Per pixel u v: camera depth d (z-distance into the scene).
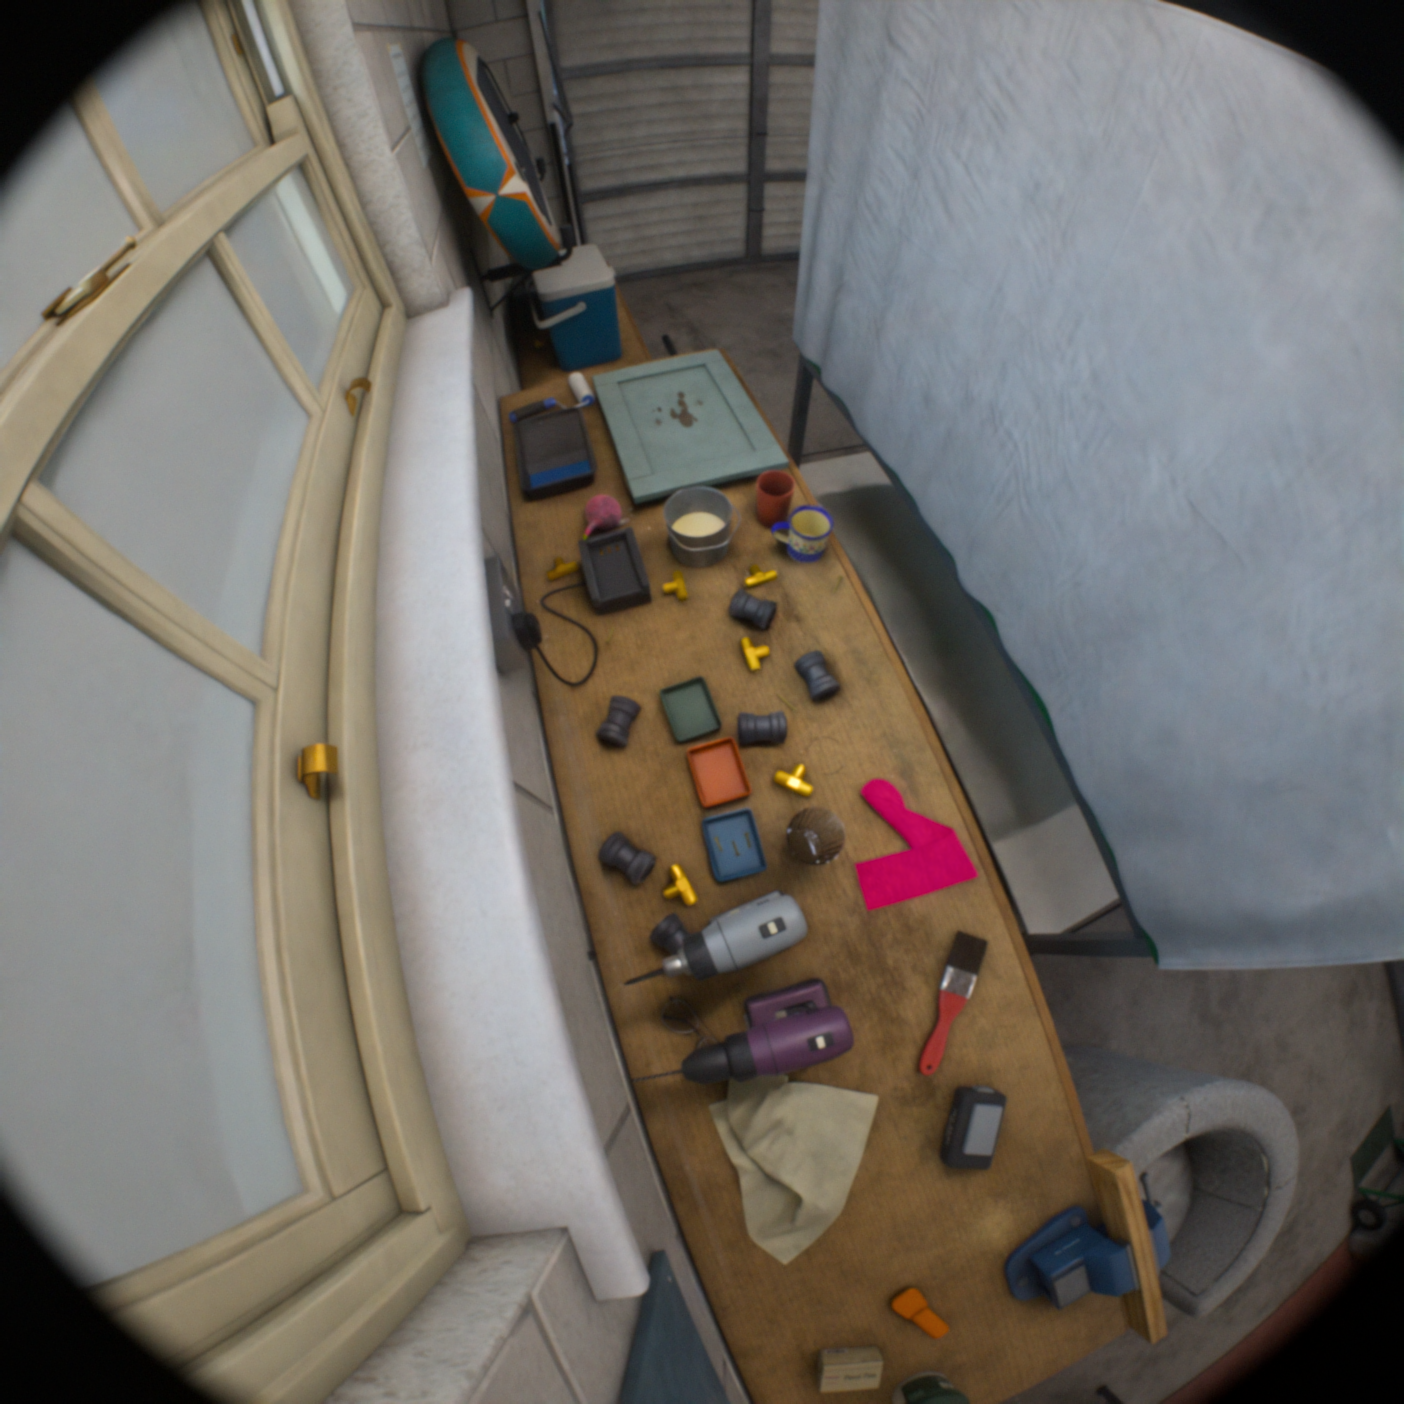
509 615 0.704
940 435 1.031
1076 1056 1.195
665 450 1.116
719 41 1.878
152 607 0.257
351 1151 0.265
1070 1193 0.552
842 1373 0.423
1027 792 1.476
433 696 0.515
